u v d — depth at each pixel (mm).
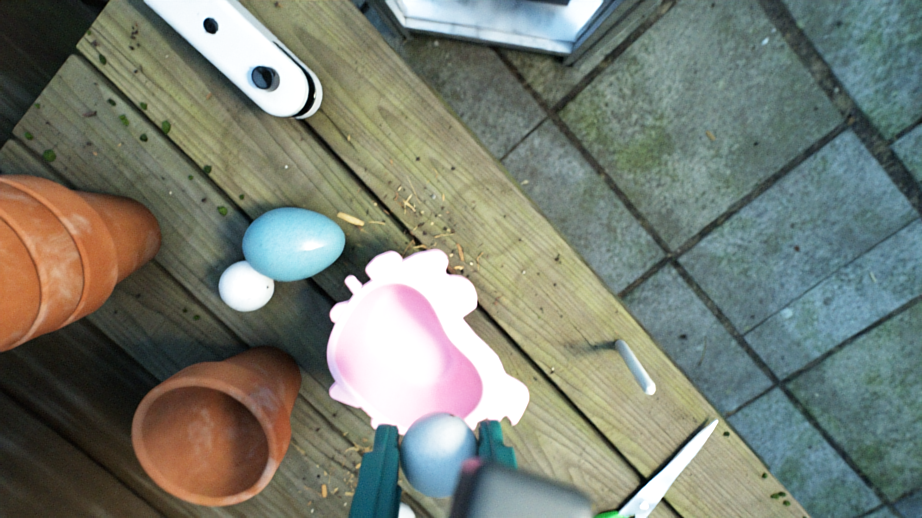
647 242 1149
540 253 378
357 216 380
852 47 1012
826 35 1009
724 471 420
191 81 361
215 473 358
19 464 362
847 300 1155
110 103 367
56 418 406
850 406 1228
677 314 1192
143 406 322
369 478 197
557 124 1095
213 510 451
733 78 1041
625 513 432
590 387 407
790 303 1168
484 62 1067
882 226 1104
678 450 418
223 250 396
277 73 315
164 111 368
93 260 302
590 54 894
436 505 451
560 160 1112
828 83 1037
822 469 1282
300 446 444
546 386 410
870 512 1310
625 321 389
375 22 1060
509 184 366
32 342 430
